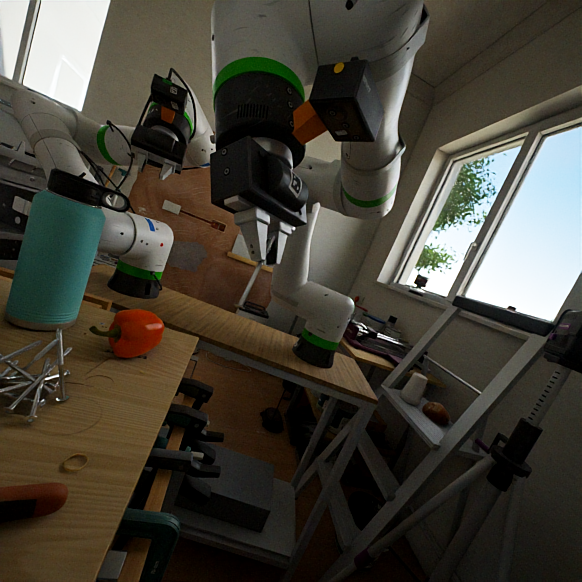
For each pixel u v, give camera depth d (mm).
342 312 891
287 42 276
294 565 928
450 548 675
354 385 876
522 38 1833
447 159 2414
